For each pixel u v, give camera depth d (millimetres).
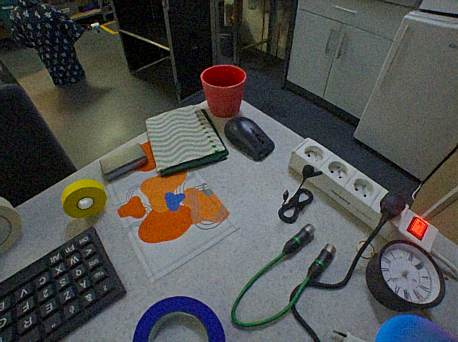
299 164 457
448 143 1099
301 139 539
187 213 415
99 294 307
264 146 490
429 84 1041
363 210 384
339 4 1288
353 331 286
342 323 294
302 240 364
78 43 2977
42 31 1778
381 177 1394
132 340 263
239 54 2198
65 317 285
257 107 1853
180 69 1692
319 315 303
